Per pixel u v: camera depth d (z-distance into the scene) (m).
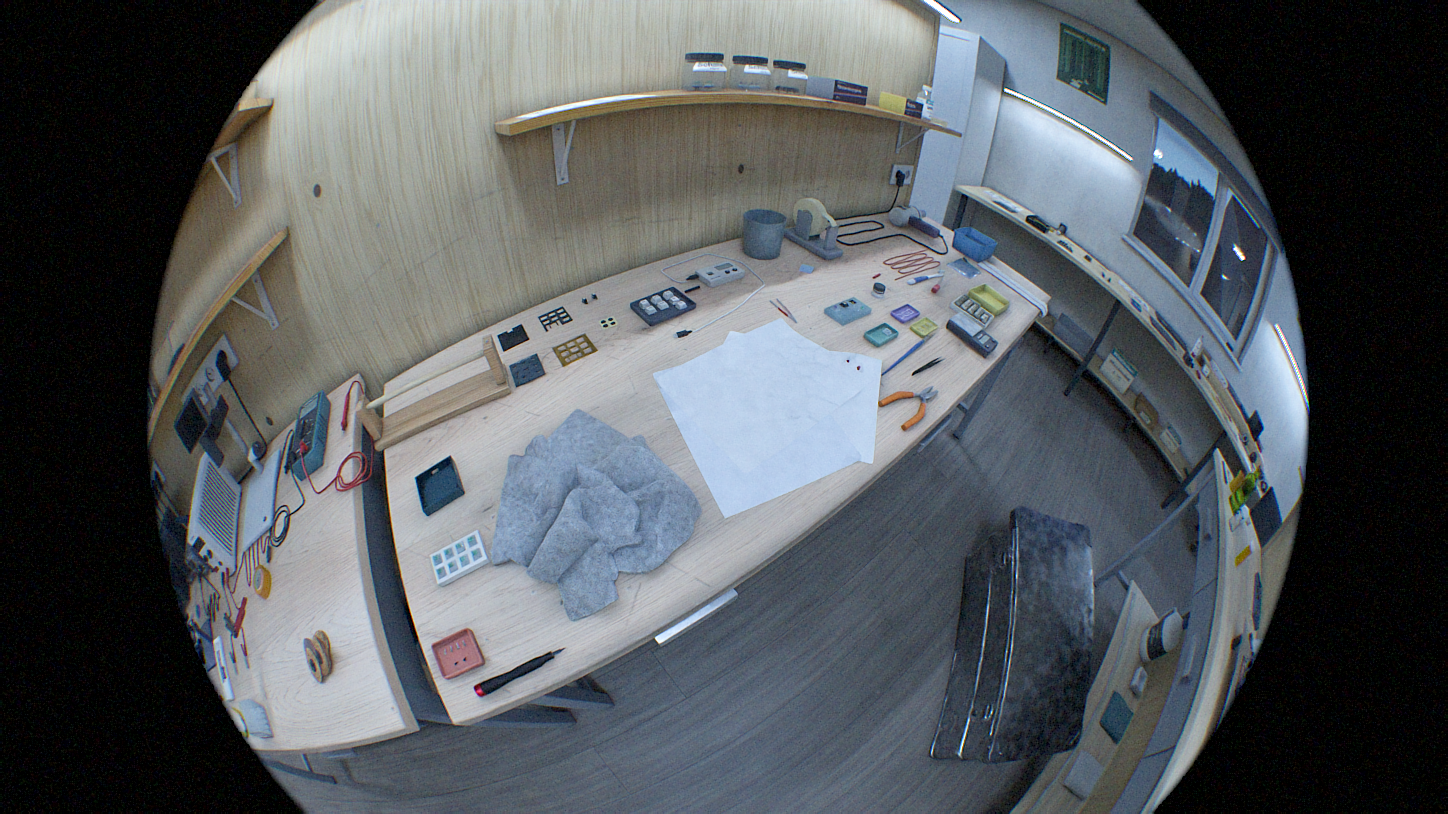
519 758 0.733
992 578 1.009
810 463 0.557
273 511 0.315
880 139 1.056
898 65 0.840
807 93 0.745
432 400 0.580
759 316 0.779
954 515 1.386
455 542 0.426
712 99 0.530
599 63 0.503
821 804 0.707
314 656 0.198
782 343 0.725
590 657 0.369
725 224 0.978
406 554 0.409
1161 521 1.247
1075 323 2.094
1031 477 1.505
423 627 0.347
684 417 0.601
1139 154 0.923
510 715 0.537
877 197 1.255
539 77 0.459
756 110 0.772
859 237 1.098
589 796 0.690
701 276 0.848
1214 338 0.904
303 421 0.402
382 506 0.541
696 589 0.435
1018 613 0.785
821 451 0.571
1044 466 1.548
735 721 0.913
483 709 0.298
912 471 1.523
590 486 0.462
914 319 0.818
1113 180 1.258
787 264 0.933
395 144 0.365
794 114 0.833
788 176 0.978
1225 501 0.341
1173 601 0.871
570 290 0.836
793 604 1.172
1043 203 1.888
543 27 0.378
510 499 0.484
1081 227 1.705
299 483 0.375
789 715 0.926
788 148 0.907
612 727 0.869
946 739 0.758
